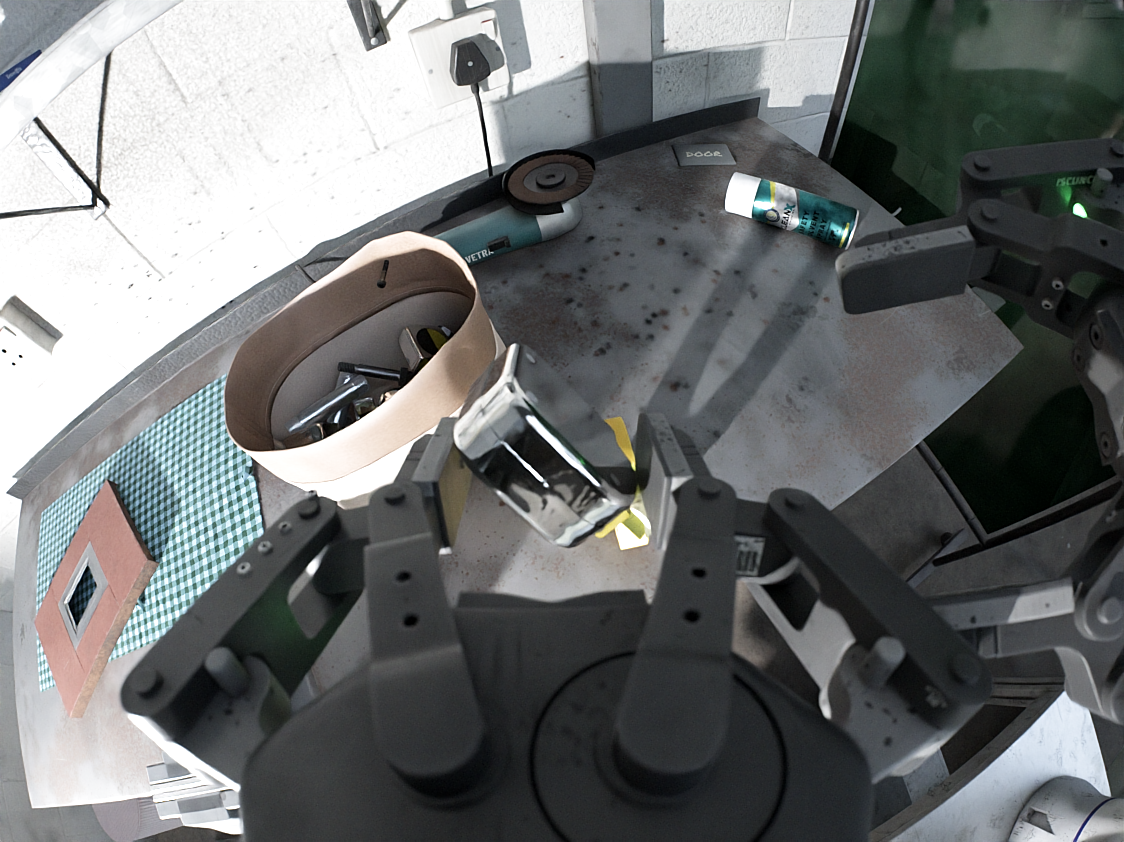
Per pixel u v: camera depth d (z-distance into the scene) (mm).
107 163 364
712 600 60
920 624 56
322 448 311
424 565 68
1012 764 347
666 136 717
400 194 650
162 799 228
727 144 704
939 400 440
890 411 445
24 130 252
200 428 563
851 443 436
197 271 564
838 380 471
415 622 60
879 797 652
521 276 601
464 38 458
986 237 79
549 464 108
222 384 596
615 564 417
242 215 541
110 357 566
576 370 520
